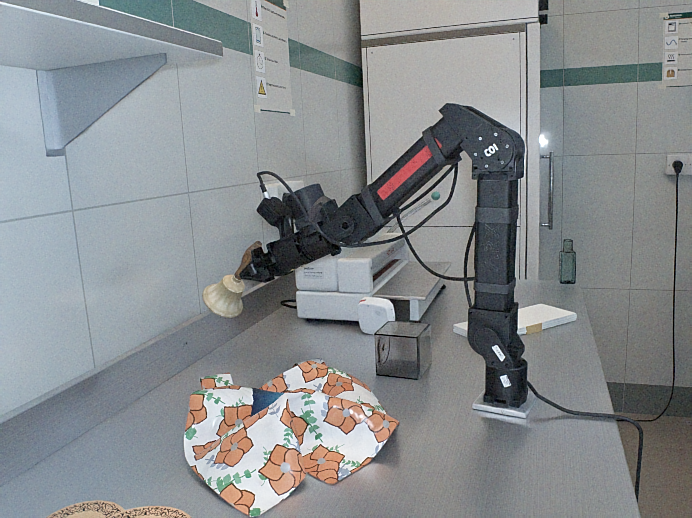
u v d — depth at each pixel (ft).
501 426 2.547
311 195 3.008
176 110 3.462
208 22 3.770
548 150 8.176
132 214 3.103
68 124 2.513
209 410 2.487
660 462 7.144
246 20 4.261
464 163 6.559
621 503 1.939
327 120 5.934
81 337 2.757
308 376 2.878
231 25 4.054
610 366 8.486
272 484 2.114
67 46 2.028
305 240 3.047
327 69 5.907
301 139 5.298
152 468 2.333
